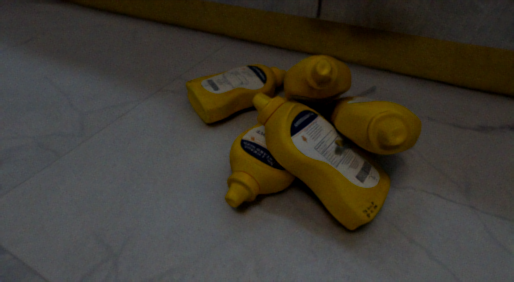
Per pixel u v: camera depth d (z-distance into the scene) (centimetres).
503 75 51.2
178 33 76.1
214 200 34.5
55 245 29.9
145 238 30.6
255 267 28.3
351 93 53.4
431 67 55.8
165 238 30.6
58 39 72.5
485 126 45.9
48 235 30.8
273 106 31.3
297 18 62.4
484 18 42.9
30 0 98.0
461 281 27.4
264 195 35.1
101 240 30.3
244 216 32.8
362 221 27.4
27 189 35.6
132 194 35.1
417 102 51.2
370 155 40.6
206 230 31.4
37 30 76.9
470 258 29.1
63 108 49.1
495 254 29.5
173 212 33.1
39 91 53.3
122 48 68.6
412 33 48.6
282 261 28.8
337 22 58.9
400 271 28.0
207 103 42.4
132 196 34.8
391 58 58.3
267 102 32.3
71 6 93.8
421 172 38.2
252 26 69.0
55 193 35.1
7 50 66.9
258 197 34.9
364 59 61.1
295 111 31.0
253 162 31.6
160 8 79.2
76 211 33.1
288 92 37.7
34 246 29.8
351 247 29.9
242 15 68.4
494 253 29.6
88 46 69.3
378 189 28.8
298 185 36.4
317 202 34.4
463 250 29.8
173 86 55.0
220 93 43.9
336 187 28.0
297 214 33.1
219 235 30.9
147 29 78.4
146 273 27.7
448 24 45.4
